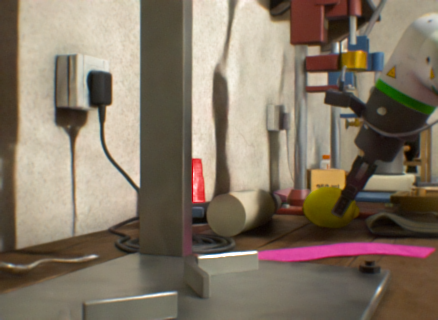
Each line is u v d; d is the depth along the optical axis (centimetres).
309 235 89.8
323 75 249.2
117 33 99.5
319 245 80.4
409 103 86.2
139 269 58.2
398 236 89.1
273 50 182.7
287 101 198.2
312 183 133.5
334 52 158.0
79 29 89.6
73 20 88.2
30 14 79.4
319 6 120.3
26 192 78.9
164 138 65.3
